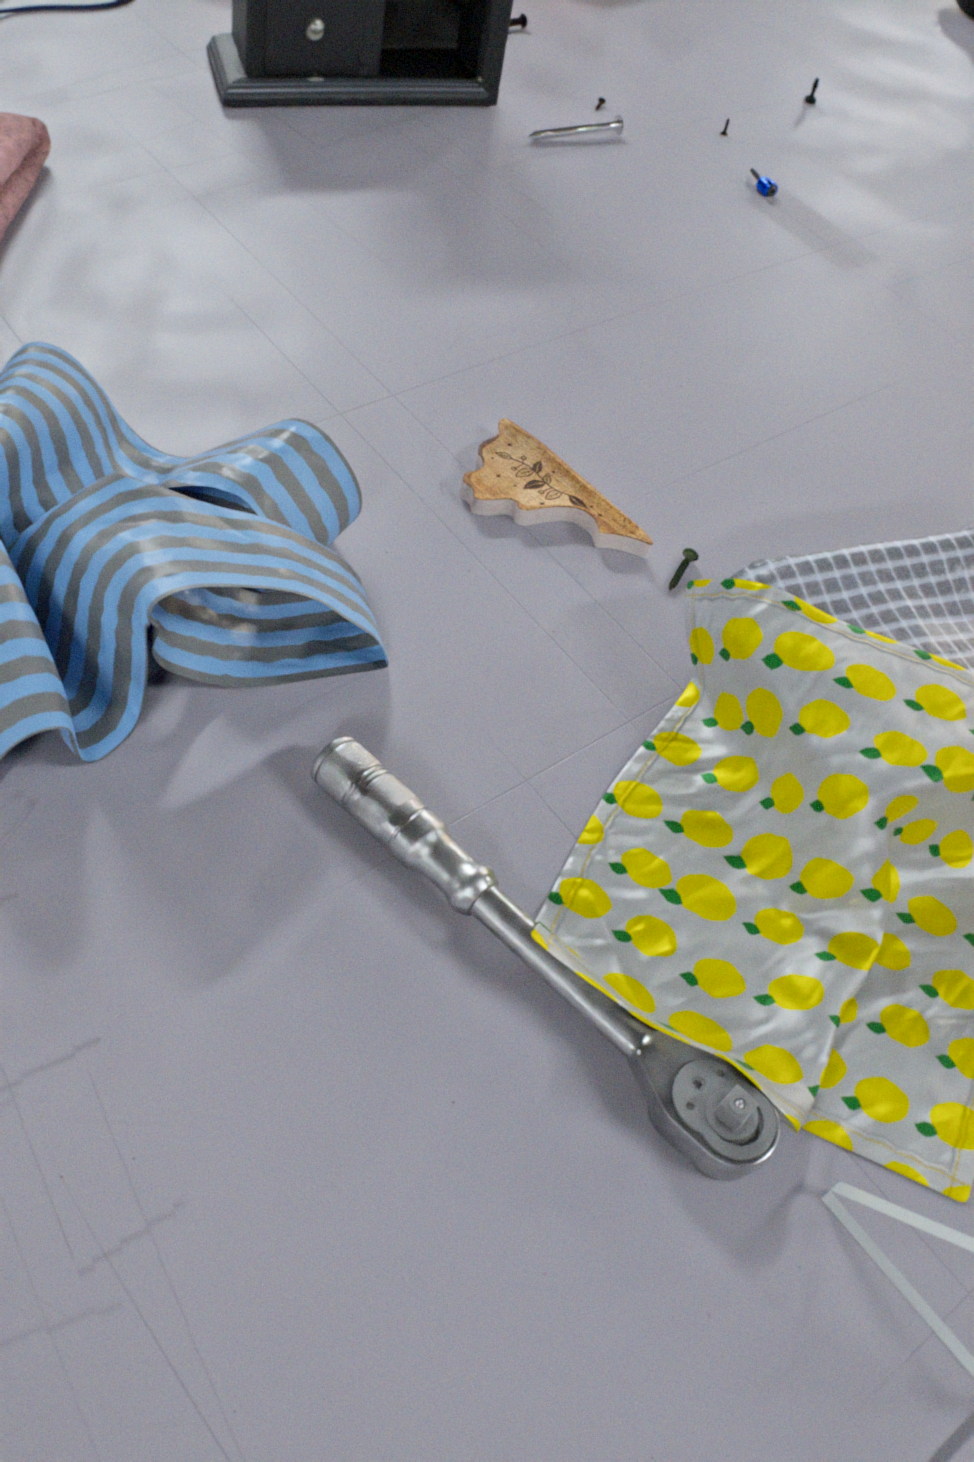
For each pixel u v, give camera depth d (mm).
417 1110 492
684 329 856
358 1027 511
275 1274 446
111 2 1058
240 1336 430
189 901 535
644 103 1073
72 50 1001
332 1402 421
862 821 543
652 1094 492
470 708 622
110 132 921
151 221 851
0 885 526
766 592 601
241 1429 411
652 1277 463
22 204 845
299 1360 428
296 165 923
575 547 704
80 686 588
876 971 560
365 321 809
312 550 613
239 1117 480
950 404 849
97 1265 438
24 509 625
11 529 623
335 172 923
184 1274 441
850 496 768
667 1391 438
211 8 1083
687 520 732
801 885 566
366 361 783
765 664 588
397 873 558
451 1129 490
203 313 792
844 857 549
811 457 787
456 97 1008
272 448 614
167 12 1068
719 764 614
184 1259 444
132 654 554
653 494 742
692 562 710
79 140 908
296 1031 506
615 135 1025
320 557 615
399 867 561
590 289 870
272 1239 453
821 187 1023
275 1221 458
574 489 721
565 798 597
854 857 548
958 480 796
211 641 609
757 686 593
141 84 975
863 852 546
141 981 509
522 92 1052
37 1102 472
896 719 564
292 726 600
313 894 546
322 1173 471
